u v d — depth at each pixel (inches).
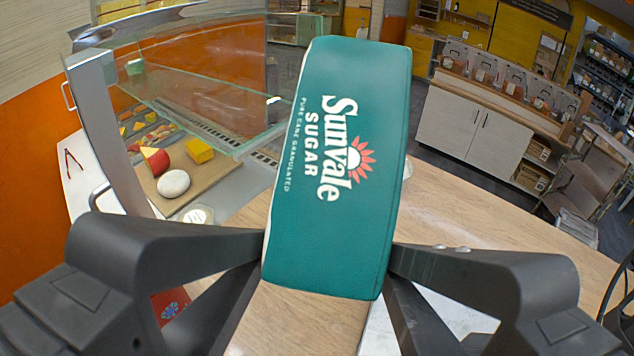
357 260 2.90
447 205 19.07
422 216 18.03
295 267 2.92
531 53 120.54
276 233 3.02
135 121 38.62
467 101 72.44
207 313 2.29
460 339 10.11
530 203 73.03
